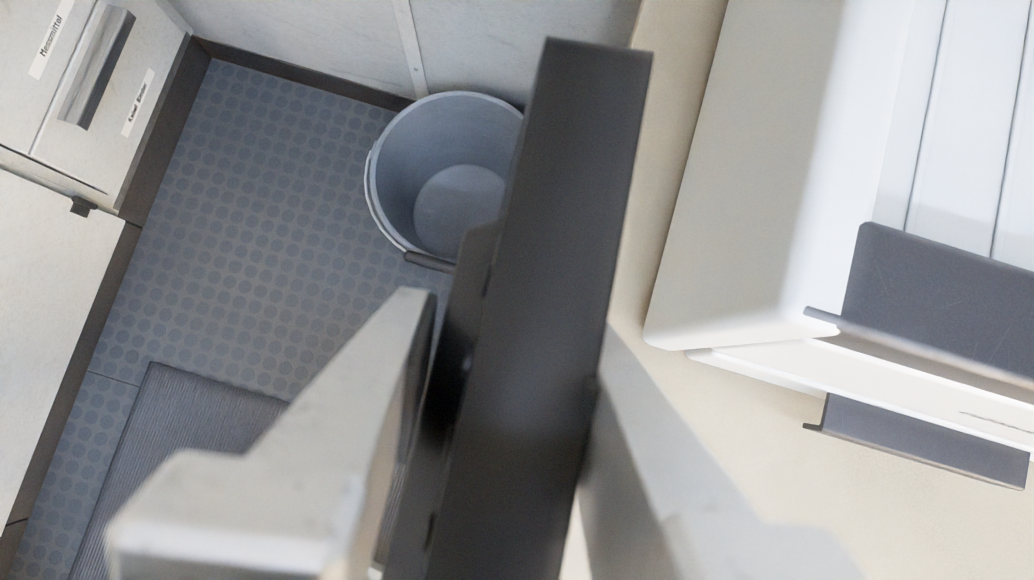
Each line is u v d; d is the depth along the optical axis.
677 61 0.471
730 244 0.297
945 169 0.263
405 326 0.100
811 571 0.052
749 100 0.336
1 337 0.879
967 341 0.221
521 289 0.100
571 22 0.768
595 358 0.097
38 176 0.886
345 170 1.218
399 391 0.086
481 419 0.095
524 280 0.100
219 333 1.160
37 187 0.864
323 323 1.172
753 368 0.370
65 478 1.110
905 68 0.269
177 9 1.069
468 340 0.110
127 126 1.011
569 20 0.766
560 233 0.102
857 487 0.429
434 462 0.106
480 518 0.092
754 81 0.337
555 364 0.097
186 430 1.127
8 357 0.903
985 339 0.222
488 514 0.092
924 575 0.422
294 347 1.163
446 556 0.091
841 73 0.237
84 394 1.133
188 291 1.169
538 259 0.101
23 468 1.003
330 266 1.188
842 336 0.228
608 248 0.101
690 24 0.476
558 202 0.103
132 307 1.160
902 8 0.240
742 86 0.358
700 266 0.335
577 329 0.098
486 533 0.091
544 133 0.106
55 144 0.873
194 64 1.187
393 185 1.052
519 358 0.097
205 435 1.128
